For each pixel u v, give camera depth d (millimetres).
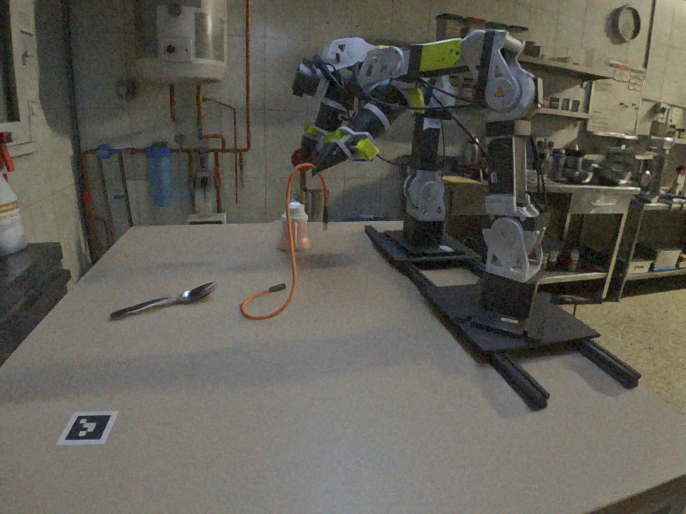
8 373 441
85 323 569
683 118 3164
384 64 630
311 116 2355
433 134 827
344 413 427
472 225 2910
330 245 981
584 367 521
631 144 3084
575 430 406
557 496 327
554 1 2506
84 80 1964
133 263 807
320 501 321
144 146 2159
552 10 2524
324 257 898
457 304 638
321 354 534
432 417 426
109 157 2056
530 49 2435
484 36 515
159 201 2145
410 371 506
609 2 2614
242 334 571
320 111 791
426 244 899
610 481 340
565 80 2726
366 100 695
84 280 713
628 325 2468
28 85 1517
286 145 2373
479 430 408
